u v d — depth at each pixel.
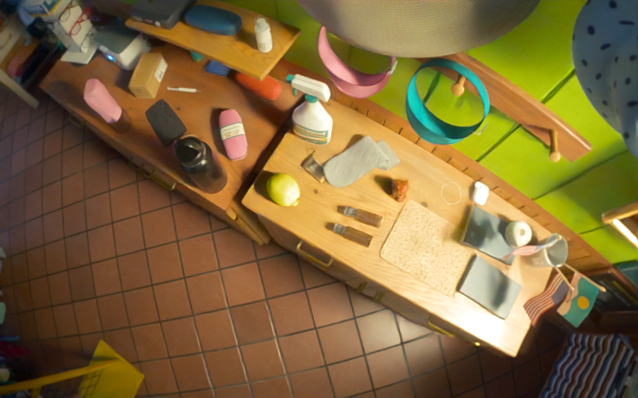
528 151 0.714
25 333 1.683
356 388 1.681
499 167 0.848
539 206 0.876
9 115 2.039
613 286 0.913
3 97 2.085
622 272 0.790
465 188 0.972
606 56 0.282
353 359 1.717
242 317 1.757
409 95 0.718
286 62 0.968
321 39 0.721
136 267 1.803
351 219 0.950
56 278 1.775
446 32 0.399
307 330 1.749
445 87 0.708
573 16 0.353
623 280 0.830
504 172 0.852
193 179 0.871
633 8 0.204
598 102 0.357
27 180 1.913
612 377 0.964
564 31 0.389
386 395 1.671
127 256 1.815
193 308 1.762
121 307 1.752
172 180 1.175
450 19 0.376
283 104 1.066
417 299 0.906
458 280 0.913
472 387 1.671
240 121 1.016
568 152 0.595
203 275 1.801
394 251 0.929
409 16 0.396
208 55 0.764
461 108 0.739
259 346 1.726
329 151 0.991
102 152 1.950
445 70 0.633
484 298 0.883
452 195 0.967
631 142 0.275
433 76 0.699
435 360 1.710
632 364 0.897
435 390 1.673
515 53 0.502
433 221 0.947
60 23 0.875
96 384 1.463
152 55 1.024
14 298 1.732
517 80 0.556
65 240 1.827
